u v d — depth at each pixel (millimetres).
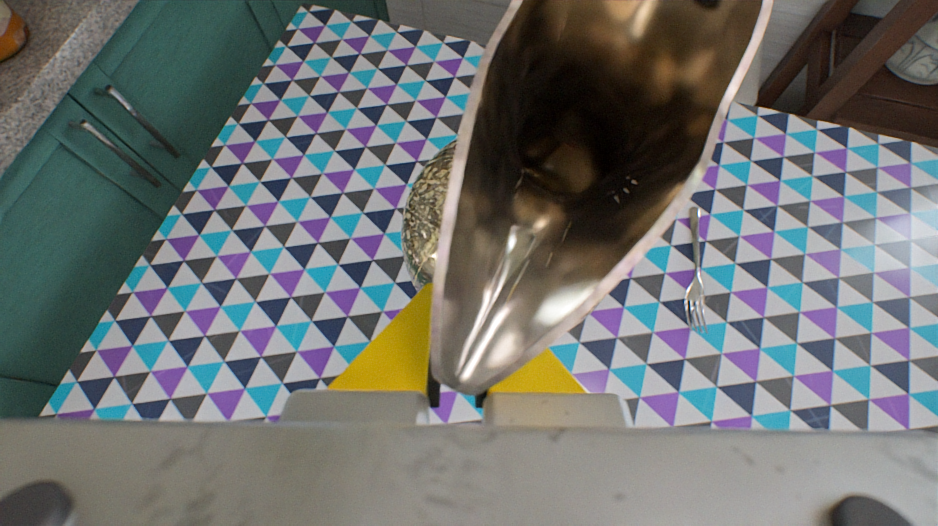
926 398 589
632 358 622
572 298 63
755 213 693
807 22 1173
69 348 796
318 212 723
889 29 824
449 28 1550
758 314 637
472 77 809
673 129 91
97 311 828
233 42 957
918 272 650
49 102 615
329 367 634
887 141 729
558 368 77
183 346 653
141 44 767
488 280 76
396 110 789
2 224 646
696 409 596
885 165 714
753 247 673
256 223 720
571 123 128
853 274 653
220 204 735
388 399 69
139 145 807
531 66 100
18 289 690
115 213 808
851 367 607
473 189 66
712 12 84
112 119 747
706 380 608
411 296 667
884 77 1030
